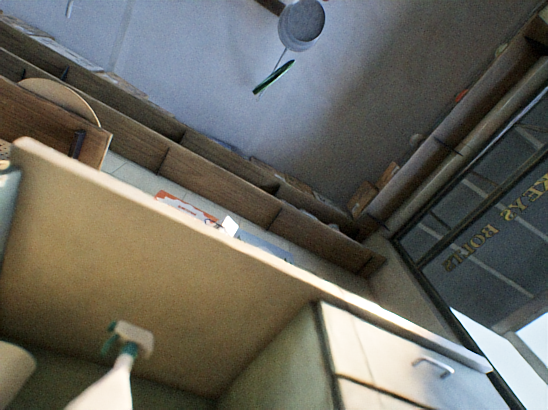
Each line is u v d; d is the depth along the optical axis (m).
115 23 2.029
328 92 2.258
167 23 2.030
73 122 1.242
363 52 2.125
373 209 2.325
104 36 2.066
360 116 2.349
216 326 0.713
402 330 0.725
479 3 1.984
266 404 0.623
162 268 0.621
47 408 0.658
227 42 2.089
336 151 2.491
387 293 1.995
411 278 1.913
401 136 2.431
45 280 0.635
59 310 0.681
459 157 2.047
